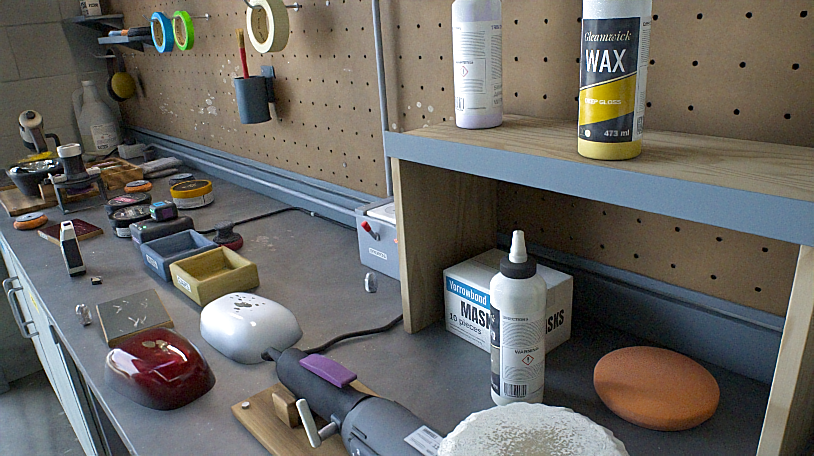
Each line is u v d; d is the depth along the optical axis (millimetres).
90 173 1576
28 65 2152
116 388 751
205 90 1646
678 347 750
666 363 682
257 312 835
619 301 800
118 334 869
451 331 837
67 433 2025
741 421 620
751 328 670
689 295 707
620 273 774
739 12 578
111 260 1194
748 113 600
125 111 2315
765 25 564
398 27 971
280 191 1485
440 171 801
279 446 620
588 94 550
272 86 1341
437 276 848
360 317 899
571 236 830
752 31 574
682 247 700
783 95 570
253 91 1293
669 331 754
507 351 634
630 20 509
